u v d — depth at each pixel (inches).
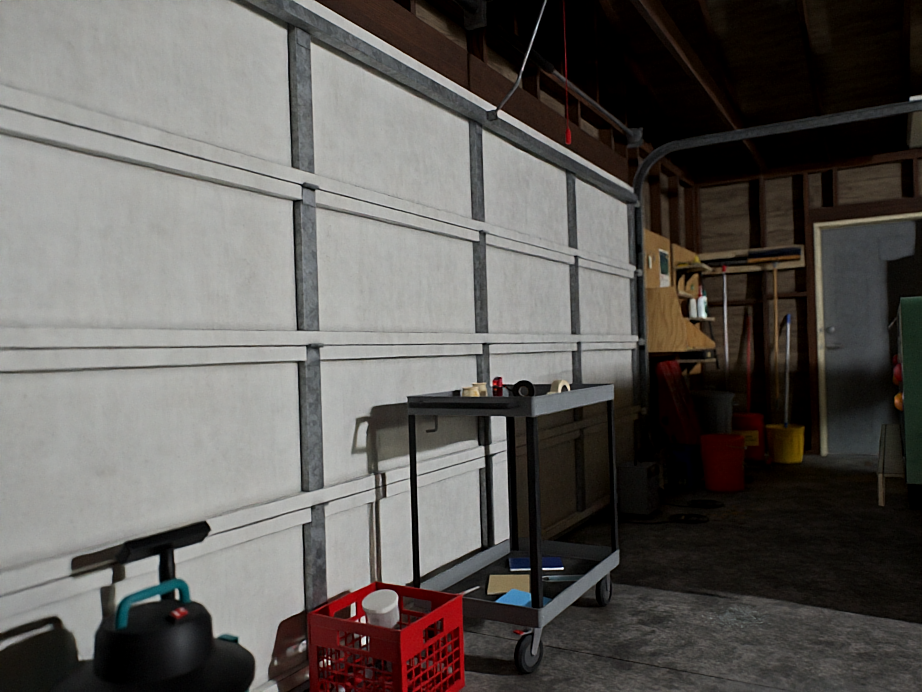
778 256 264.03
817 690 85.92
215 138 80.25
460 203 126.04
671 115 256.40
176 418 74.85
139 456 71.06
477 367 129.07
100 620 67.13
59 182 64.94
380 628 79.95
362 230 102.26
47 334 62.39
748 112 249.78
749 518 171.47
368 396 102.38
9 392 60.76
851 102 238.46
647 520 172.63
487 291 133.58
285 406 88.33
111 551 66.92
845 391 261.54
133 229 71.19
